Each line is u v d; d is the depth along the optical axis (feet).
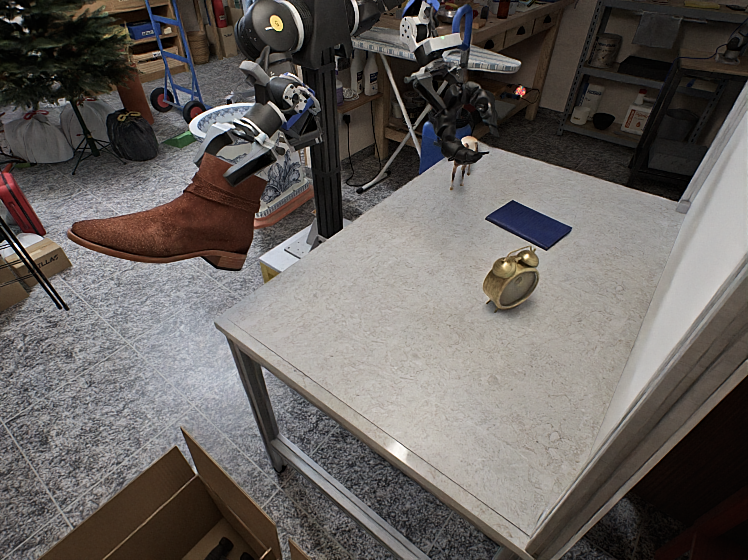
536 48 11.040
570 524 1.589
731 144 3.244
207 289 6.585
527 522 2.011
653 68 9.291
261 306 3.052
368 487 4.402
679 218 3.940
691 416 1.029
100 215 8.073
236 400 5.147
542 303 3.094
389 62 8.539
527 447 2.285
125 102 10.641
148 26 13.246
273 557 2.804
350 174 9.319
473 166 4.651
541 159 9.915
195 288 6.600
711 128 9.645
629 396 1.991
